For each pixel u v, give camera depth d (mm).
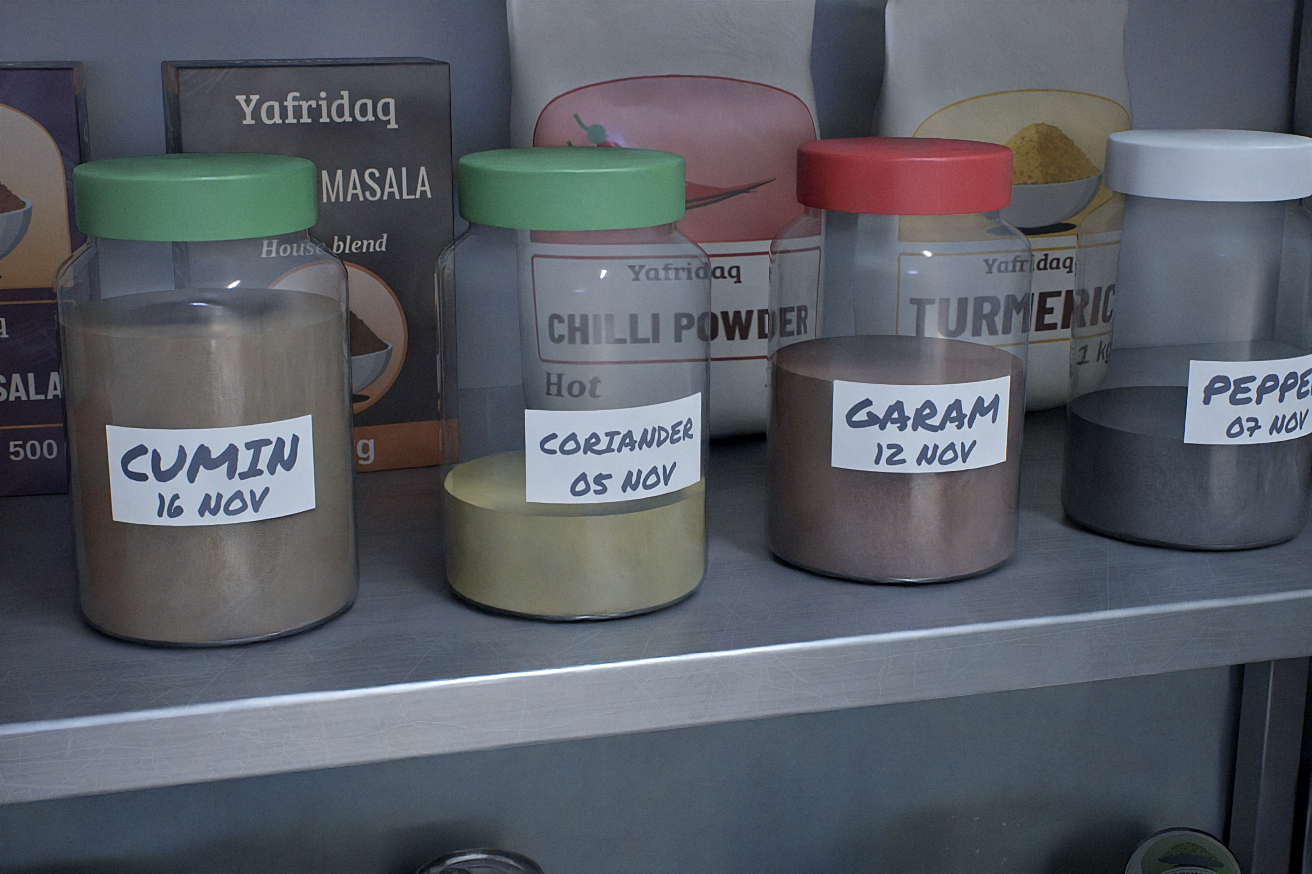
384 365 871
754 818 1200
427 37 1022
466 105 1037
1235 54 1163
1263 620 717
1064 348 972
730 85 887
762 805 1200
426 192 859
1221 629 713
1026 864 1269
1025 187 937
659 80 881
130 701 610
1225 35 1158
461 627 678
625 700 649
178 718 605
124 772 605
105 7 972
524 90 884
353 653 653
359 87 837
